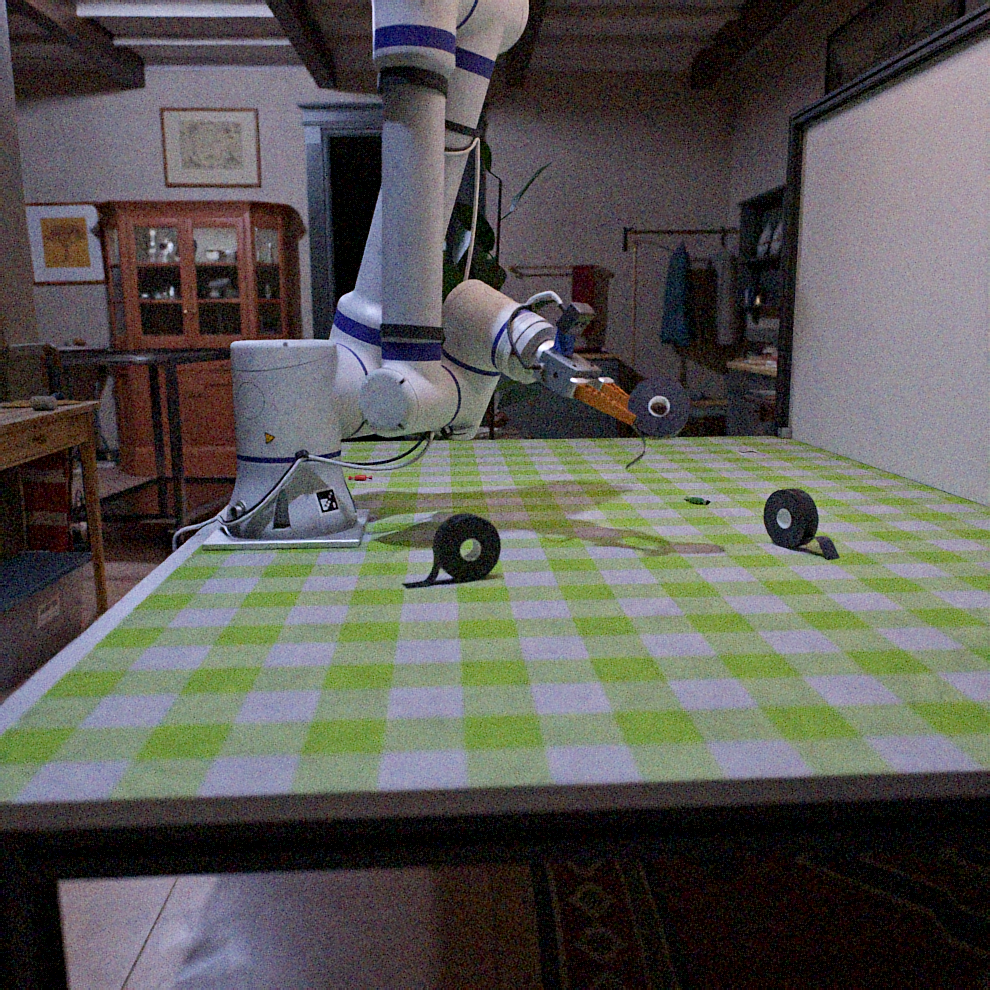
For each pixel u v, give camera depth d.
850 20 4.579
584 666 0.896
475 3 1.288
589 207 6.679
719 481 1.881
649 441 2.482
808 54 5.189
